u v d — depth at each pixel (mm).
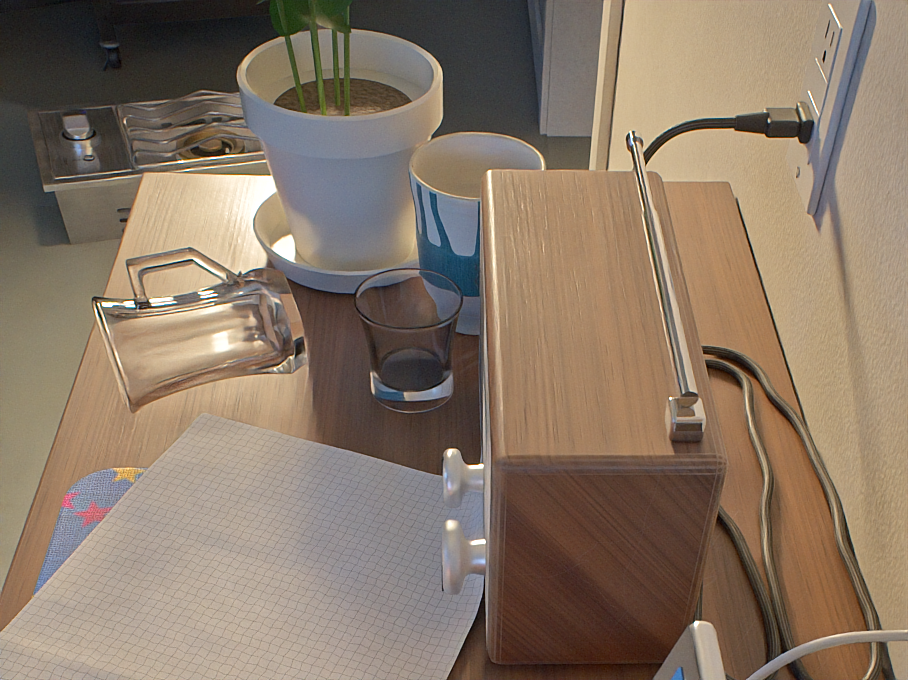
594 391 483
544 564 495
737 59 877
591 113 2633
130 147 2288
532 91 2812
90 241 2308
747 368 724
